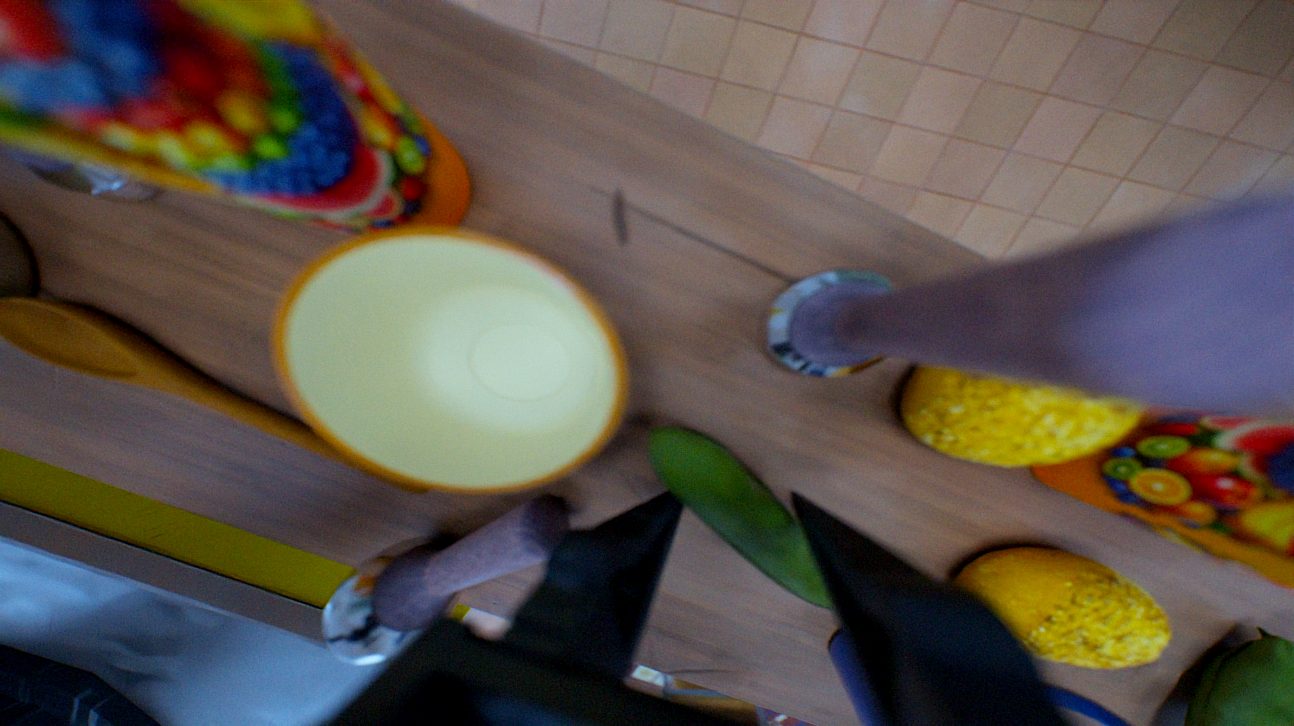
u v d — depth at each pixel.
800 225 0.110
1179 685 0.168
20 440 0.160
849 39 0.820
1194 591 0.149
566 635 0.060
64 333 0.130
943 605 0.054
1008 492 0.138
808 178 0.106
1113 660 0.118
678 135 0.104
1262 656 0.144
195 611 0.160
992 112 0.851
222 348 0.137
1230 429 0.092
